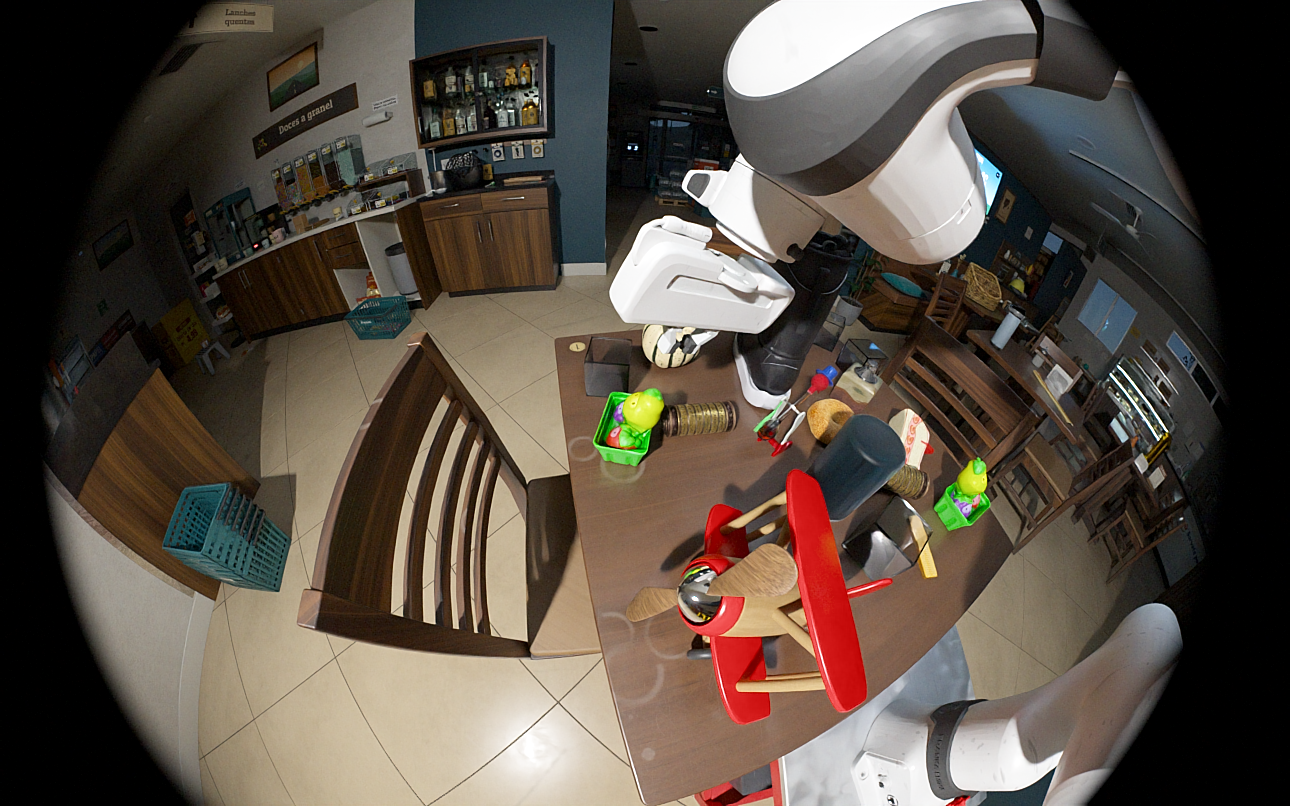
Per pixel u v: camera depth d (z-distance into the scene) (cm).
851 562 34.8
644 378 59.1
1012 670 52.9
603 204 234.6
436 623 29.6
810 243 36.0
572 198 227.6
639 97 645.9
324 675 56.5
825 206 12.5
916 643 25.7
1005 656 59.2
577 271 275.6
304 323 206.6
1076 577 68.6
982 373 52.0
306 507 99.2
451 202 180.3
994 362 254.1
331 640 66.2
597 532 37.4
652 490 42.2
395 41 99.1
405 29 94.4
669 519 39.2
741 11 144.1
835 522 39.2
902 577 32.5
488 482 57.1
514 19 114.1
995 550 33.0
